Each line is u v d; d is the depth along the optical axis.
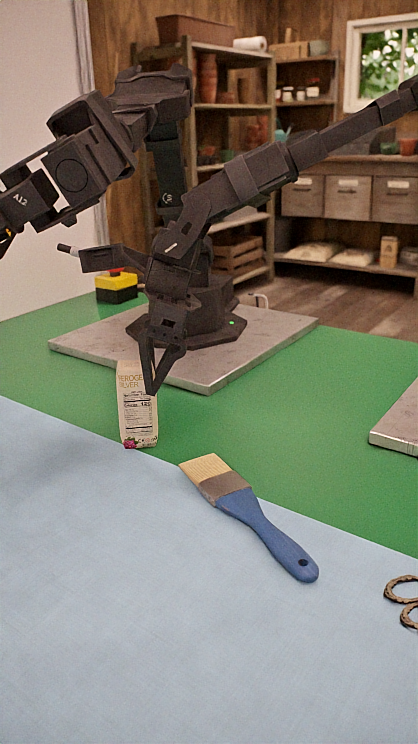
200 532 0.525
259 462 0.633
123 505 0.567
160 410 0.757
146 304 1.157
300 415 0.731
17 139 1.083
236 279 3.753
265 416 0.732
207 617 0.432
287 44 3.880
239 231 4.227
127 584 0.467
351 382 0.819
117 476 0.615
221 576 0.472
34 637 0.419
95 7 2.800
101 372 0.883
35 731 0.350
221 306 0.982
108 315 1.153
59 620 0.433
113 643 0.412
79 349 0.932
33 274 1.183
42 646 0.411
